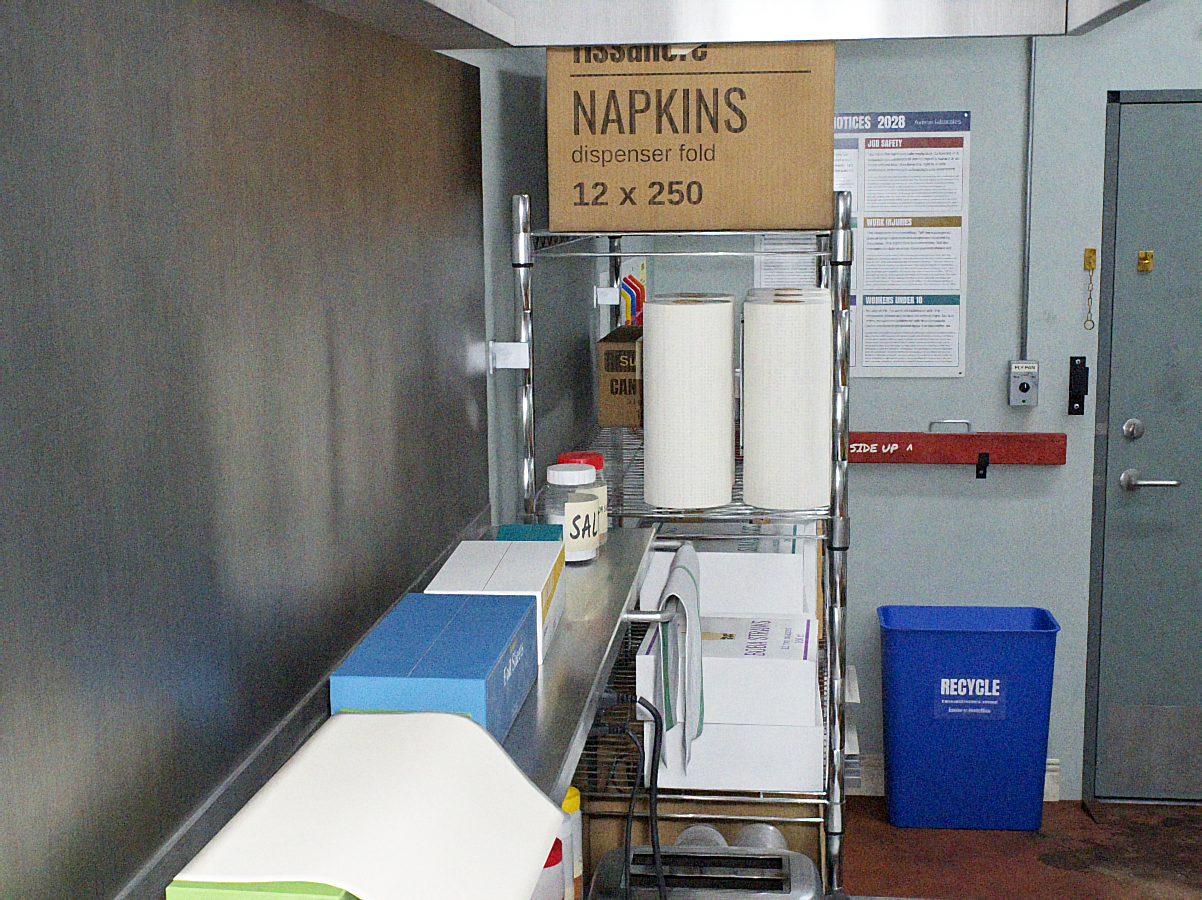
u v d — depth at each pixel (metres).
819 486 2.256
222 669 1.147
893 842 4.645
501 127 2.266
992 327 4.758
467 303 2.014
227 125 1.149
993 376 4.779
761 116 2.165
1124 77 4.609
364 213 1.522
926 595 4.902
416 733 1.149
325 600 1.402
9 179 0.829
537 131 2.590
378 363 1.578
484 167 2.142
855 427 4.848
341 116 1.442
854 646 4.952
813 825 2.842
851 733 4.771
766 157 2.173
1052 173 4.672
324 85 1.388
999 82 4.650
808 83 2.154
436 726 1.164
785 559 2.501
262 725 1.235
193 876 0.921
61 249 0.888
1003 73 4.644
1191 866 4.459
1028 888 4.332
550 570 1.607
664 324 2.234
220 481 1.140
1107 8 1.491
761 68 2.155
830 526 2.198
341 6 1.369
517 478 2.247
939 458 4.790
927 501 4.858
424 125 1.770
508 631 1.367
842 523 2.192
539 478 2.636
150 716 1.017
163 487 1.036
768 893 1.759
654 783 1.684
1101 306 4.710
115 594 0.963
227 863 0.938
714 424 2.255
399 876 0.948
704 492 2.263
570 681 1.479
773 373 2.224
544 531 1.835
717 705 2.299
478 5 1.567
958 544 4.867
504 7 1.774
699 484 2.259
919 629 4.620
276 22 1.258
